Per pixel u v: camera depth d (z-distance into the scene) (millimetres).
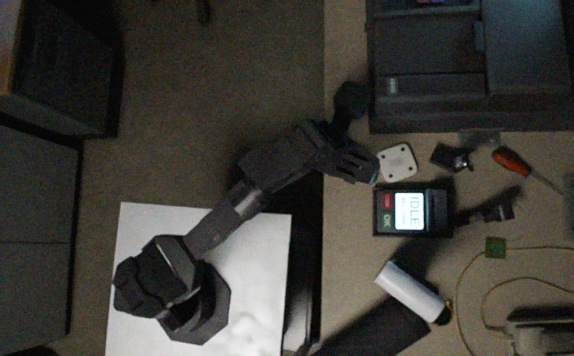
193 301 912
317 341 1598
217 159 1863
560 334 609
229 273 986
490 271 714
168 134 1941
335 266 781
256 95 1863
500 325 696
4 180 1534
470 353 697
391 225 721
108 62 1889
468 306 714
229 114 1881
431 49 622
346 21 845
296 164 525
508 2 571
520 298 695
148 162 1945
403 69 628
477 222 700
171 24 2029
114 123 1979
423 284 555
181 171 1897
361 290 763
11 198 1569
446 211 694
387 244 764
